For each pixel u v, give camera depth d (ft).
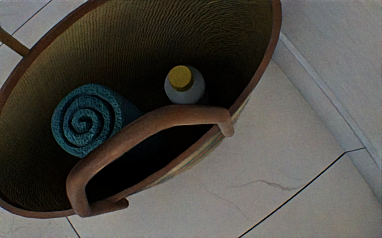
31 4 2.139
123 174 1.826
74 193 0.592
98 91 1.077
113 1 1.114
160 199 1.798
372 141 1.377
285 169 1.742
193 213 1.764
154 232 1.770
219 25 1.444
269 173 1.750
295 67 1.613
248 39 1.405
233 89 1.830
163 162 1.810
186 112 0.603
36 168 1.329
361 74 1.124
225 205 1.750
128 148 0.561
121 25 1.274
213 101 1.833
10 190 1.083
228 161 1.788
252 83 0.939
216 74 1.856
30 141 1.301
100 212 0.820
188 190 1.788
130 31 1.344
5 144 1.146
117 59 1.485
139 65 1.652
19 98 1.147
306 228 1.672
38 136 1.346
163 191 1.803
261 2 1.089
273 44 0.951
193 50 1.707
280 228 1.691
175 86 1.325
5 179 1.104
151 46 1.535
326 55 1.293
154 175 0.930
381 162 1.389
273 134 1.782
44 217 0.948
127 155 1.328
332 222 1.658
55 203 1.169
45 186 1.316
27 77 1.120
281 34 1.552
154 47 1.561
